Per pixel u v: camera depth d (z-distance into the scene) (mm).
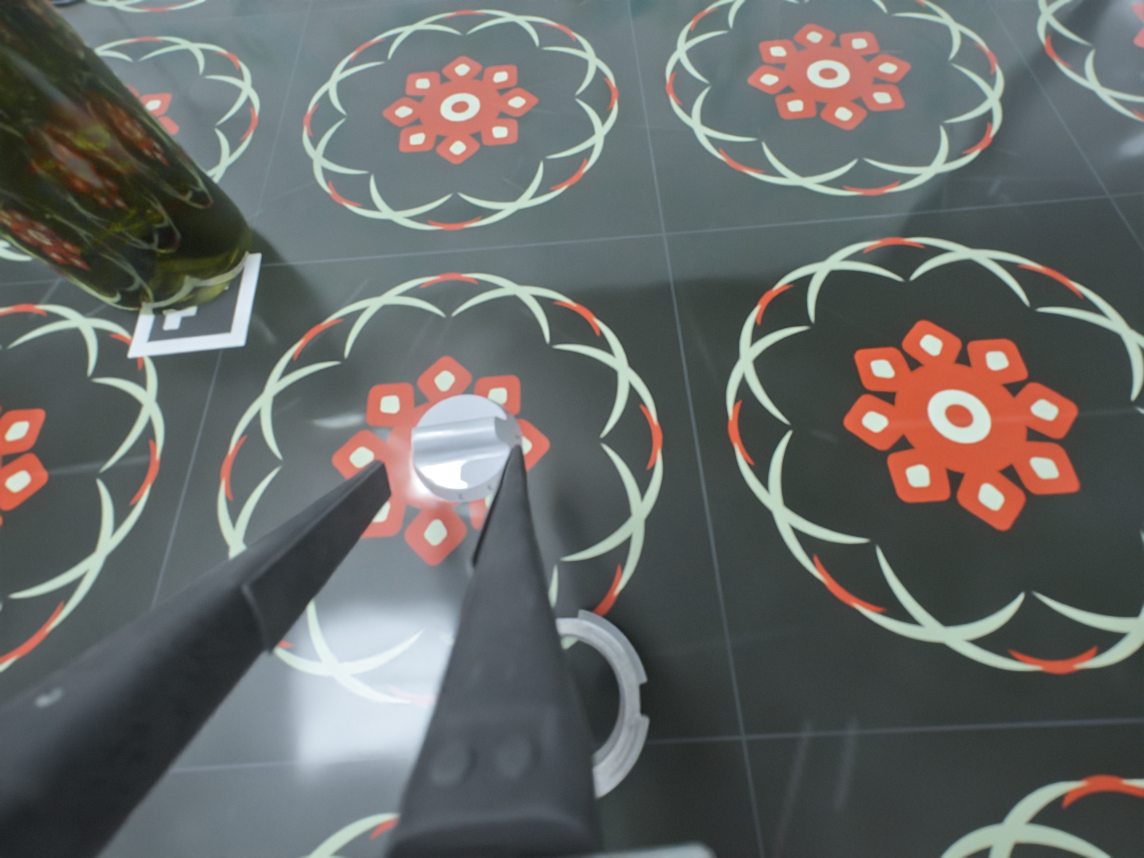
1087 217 239
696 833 155
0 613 193
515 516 113
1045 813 153
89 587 195
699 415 210
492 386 220
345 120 294
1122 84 272
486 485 196
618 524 194
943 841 152
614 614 181
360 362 228
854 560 184
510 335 230
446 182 270
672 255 243
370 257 252
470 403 207
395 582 189
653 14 318
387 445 212
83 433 221
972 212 244
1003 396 206
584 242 249
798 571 183
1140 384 205
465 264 248
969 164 256
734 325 226
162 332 240
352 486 148
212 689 88
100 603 192
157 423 221
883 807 156
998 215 242
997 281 228
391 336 233
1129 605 174
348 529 140
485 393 219
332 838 160
